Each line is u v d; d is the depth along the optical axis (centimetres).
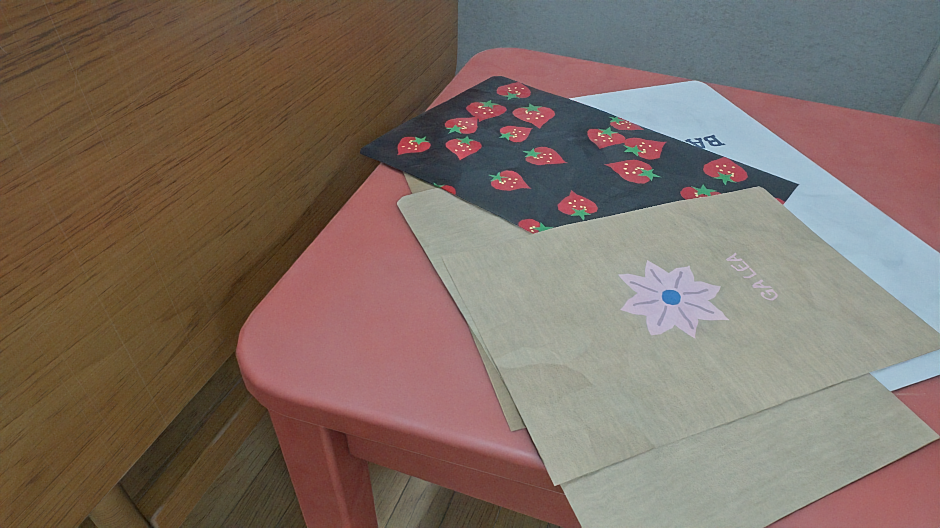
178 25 29.4
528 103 48.9
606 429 26.5
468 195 38.8
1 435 26.3
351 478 35.4
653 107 49.4
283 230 42.5
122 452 33.4
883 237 37.5
